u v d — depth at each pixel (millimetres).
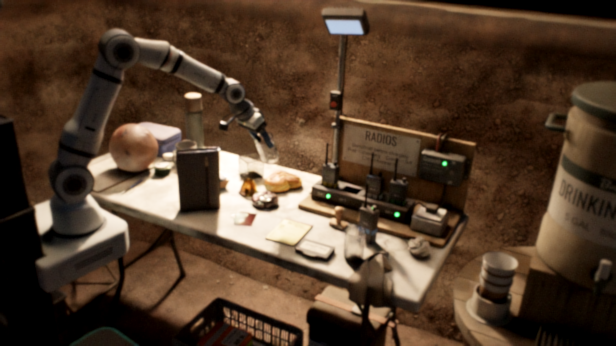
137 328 2514
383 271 1639
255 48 2964
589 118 1303
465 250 2591
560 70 2339
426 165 1968
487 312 1545
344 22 1874
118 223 1710
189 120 2399
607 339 1440
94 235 1643
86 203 1626
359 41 2675
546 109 2388
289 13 2802
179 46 3201
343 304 2298
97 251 1614
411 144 2032
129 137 2172
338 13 1866
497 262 1574
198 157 1919
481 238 2562
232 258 2969
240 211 2008
